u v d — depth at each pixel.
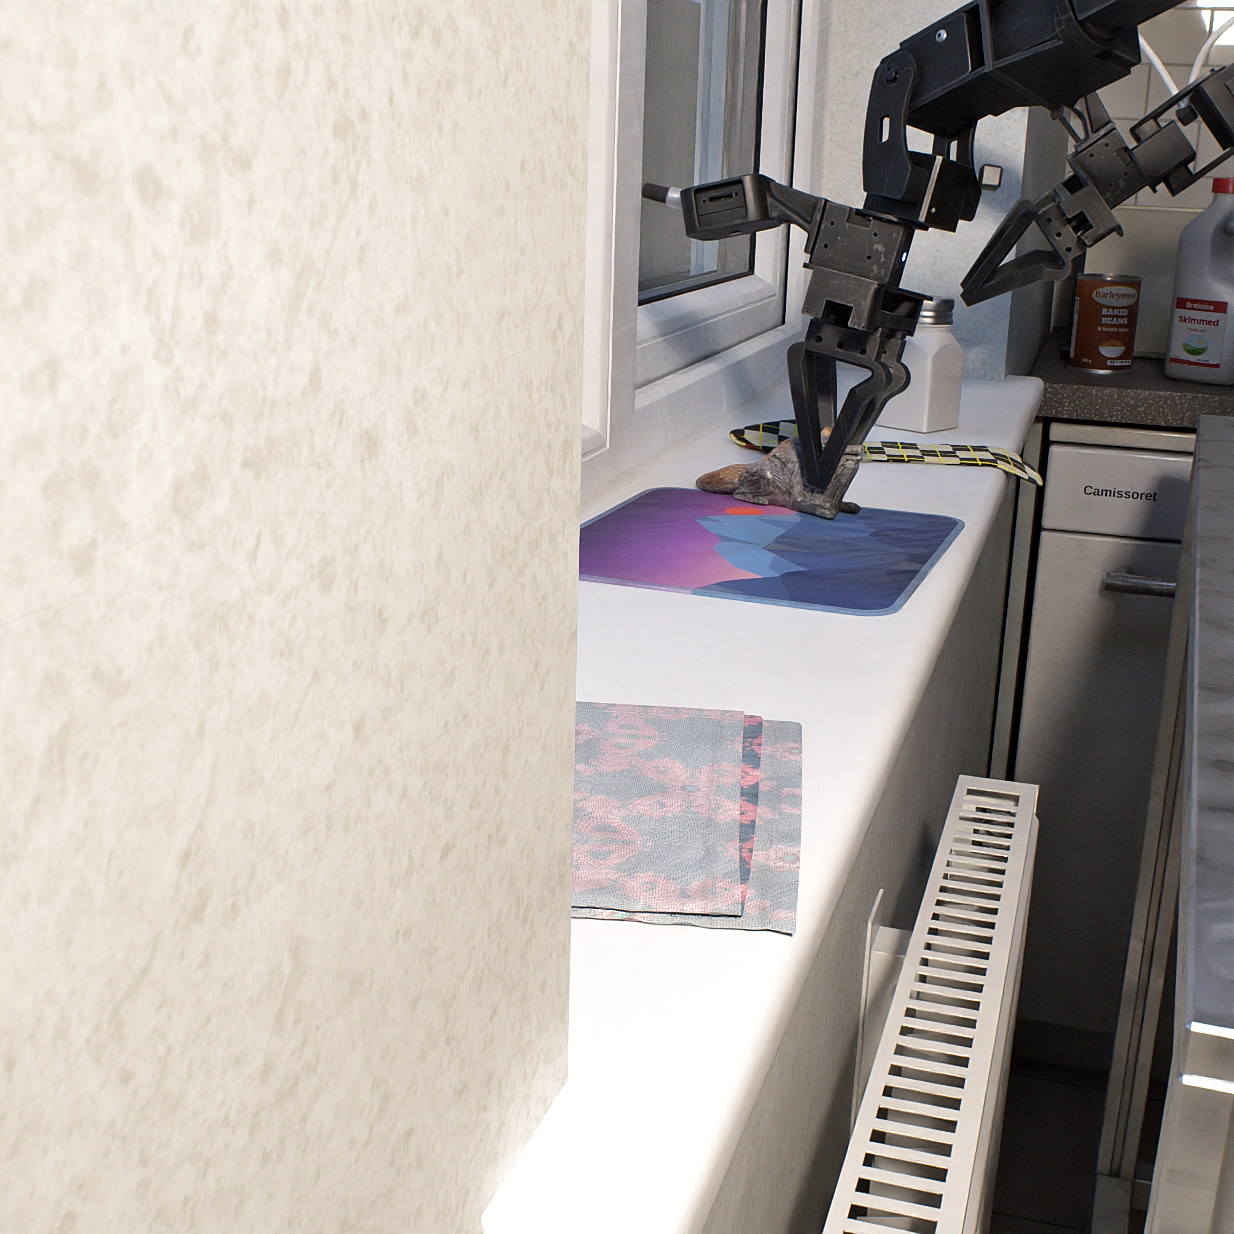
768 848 0.445
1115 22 0.727
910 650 0.638
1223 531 0.968
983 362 1.434
